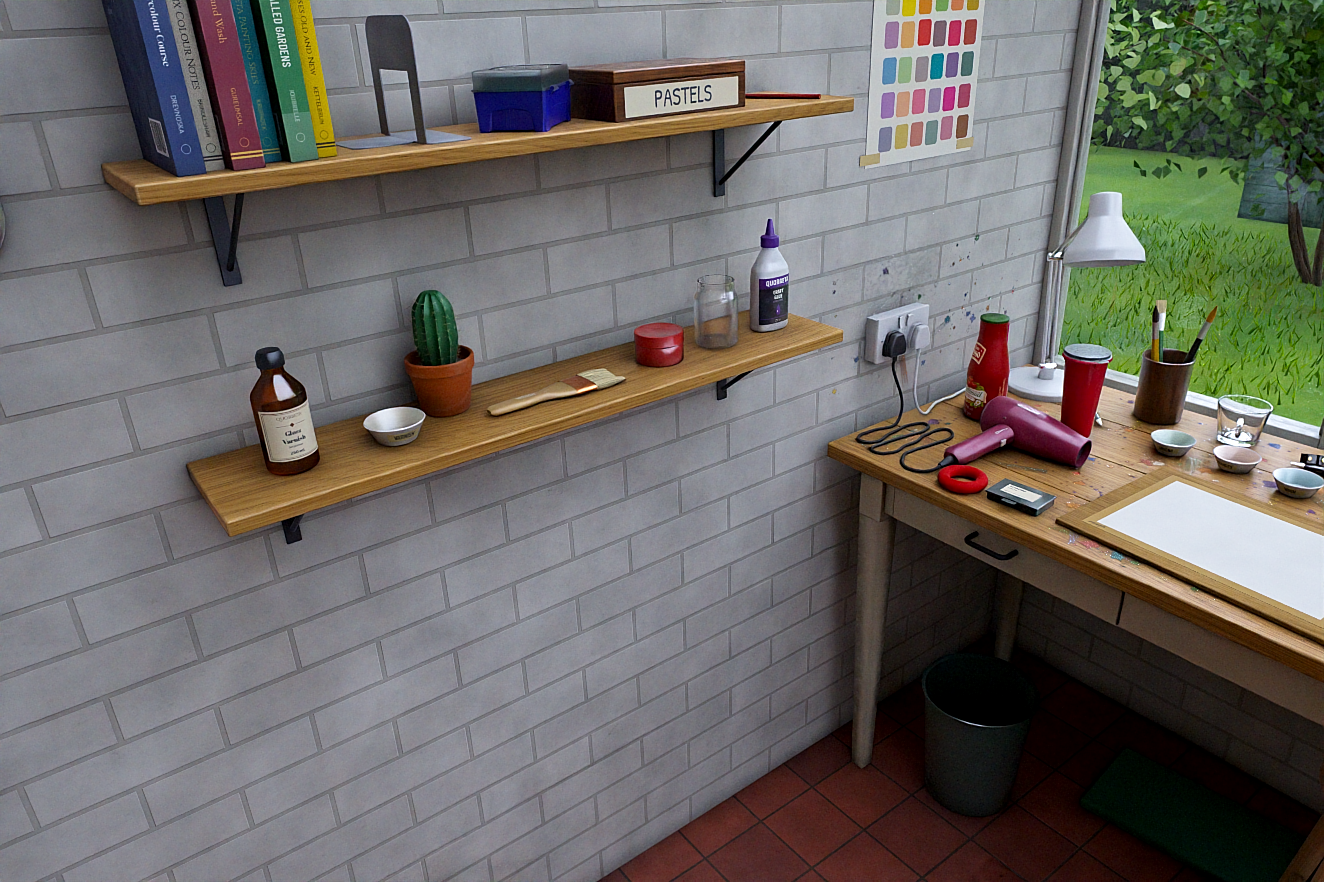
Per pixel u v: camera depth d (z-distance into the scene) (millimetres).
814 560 1961
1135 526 1476
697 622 1798
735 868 1884
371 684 1395
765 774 2108
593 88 1166
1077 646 2331
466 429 1190
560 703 1646
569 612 1589
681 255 1488
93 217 994
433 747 1505
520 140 1055
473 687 1515
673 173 1428
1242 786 2031
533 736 1632
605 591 1624
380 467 1099
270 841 1376
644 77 1158
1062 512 1542
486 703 1543
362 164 959
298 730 1345
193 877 1319
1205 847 1859
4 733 1106
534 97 1076
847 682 2192
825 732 2204
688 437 1626
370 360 1231
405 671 1424
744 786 2073
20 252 966
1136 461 1697
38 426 1026
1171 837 1883
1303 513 1512
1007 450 1757
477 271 1283
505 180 1265
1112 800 1974
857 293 1772
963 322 2010
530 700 1600
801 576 1952
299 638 1299
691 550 1723
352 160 952
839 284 1734
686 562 1725
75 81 948
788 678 2042
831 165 1623
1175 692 2148
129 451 1090
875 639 1963
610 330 1451
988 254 1985
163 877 1291
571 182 1327
